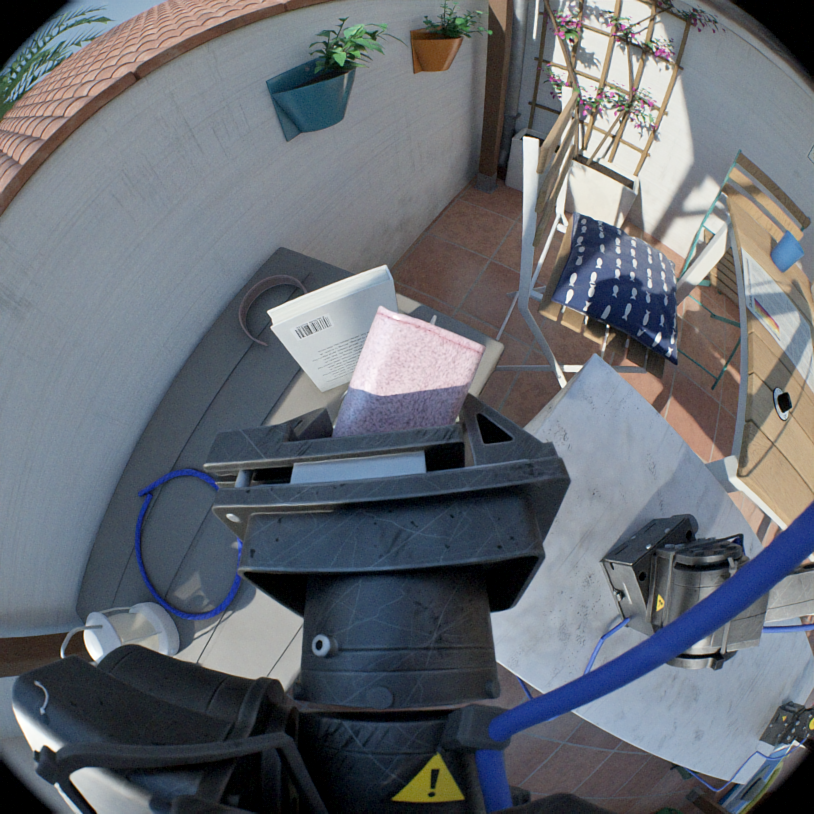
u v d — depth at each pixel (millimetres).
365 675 60
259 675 422
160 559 490
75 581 481
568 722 731
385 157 828
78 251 295
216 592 470
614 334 647
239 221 569
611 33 451
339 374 526
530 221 469
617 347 638
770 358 315
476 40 676
